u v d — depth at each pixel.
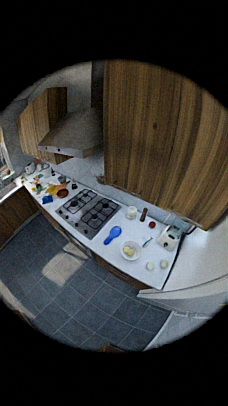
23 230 1.876
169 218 0.979
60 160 0.942
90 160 1.126
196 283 0.320
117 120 0.393
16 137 1.307
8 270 1.168
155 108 0.279
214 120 0.176
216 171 0.282
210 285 0.223
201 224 0.449
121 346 0.582
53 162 0.941
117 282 1.386
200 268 0.370
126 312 1.041
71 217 1.084
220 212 0.347
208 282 0.255
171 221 0.984
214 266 0.272
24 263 1.382
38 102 0.509
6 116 0.807
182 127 0.274
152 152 0.410
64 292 1.193
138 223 1.066
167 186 0.464
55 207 1.182
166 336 0.526
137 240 0.936
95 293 1.247
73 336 0.655
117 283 1.375
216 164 0.268
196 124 0.233
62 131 0.536
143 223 1.067
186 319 0.566
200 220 0.442
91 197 1.244
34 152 1.112
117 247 0.887
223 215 0.372
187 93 0.167
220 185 0.296
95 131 0.491
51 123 0.649
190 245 0.660
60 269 1.454
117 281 1.398
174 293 0.440
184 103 0.204
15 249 1.527
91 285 1.332
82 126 0.467
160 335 0.619
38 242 1.741
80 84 0.368
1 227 1.344
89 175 1.292
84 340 0.630
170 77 0.148
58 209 1.153
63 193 1.351
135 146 0.435
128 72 0.196
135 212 1.029
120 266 0.771
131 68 0.175
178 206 0.485
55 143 0.538
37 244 1.708
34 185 1.500
